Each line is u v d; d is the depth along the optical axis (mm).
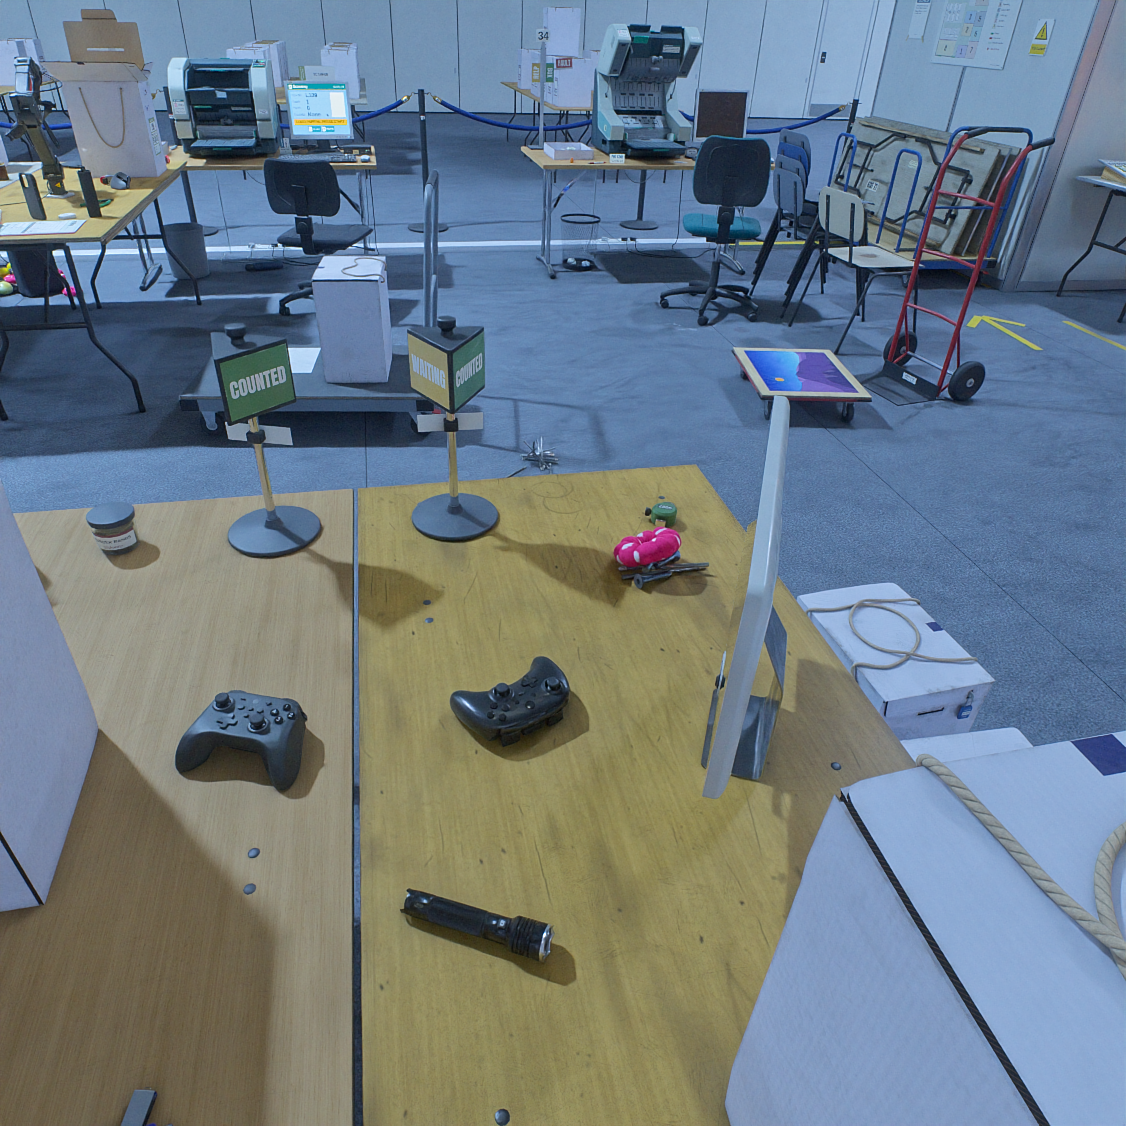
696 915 811
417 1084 674
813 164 10197
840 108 6543
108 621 1164
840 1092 455
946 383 4000
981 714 2068
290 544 1327
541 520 1434
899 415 3648
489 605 1225
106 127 3758
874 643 1643
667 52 4842
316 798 916
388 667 1103
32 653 825
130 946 764
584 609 1224
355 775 1841
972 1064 336
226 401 1161
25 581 827
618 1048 703
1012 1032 323
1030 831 406
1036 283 5485
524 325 4521
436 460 3137
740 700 710
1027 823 411
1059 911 369
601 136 5206
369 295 3055
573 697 1066
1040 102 5002
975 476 3174
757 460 3226
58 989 727
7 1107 646
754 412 3620
